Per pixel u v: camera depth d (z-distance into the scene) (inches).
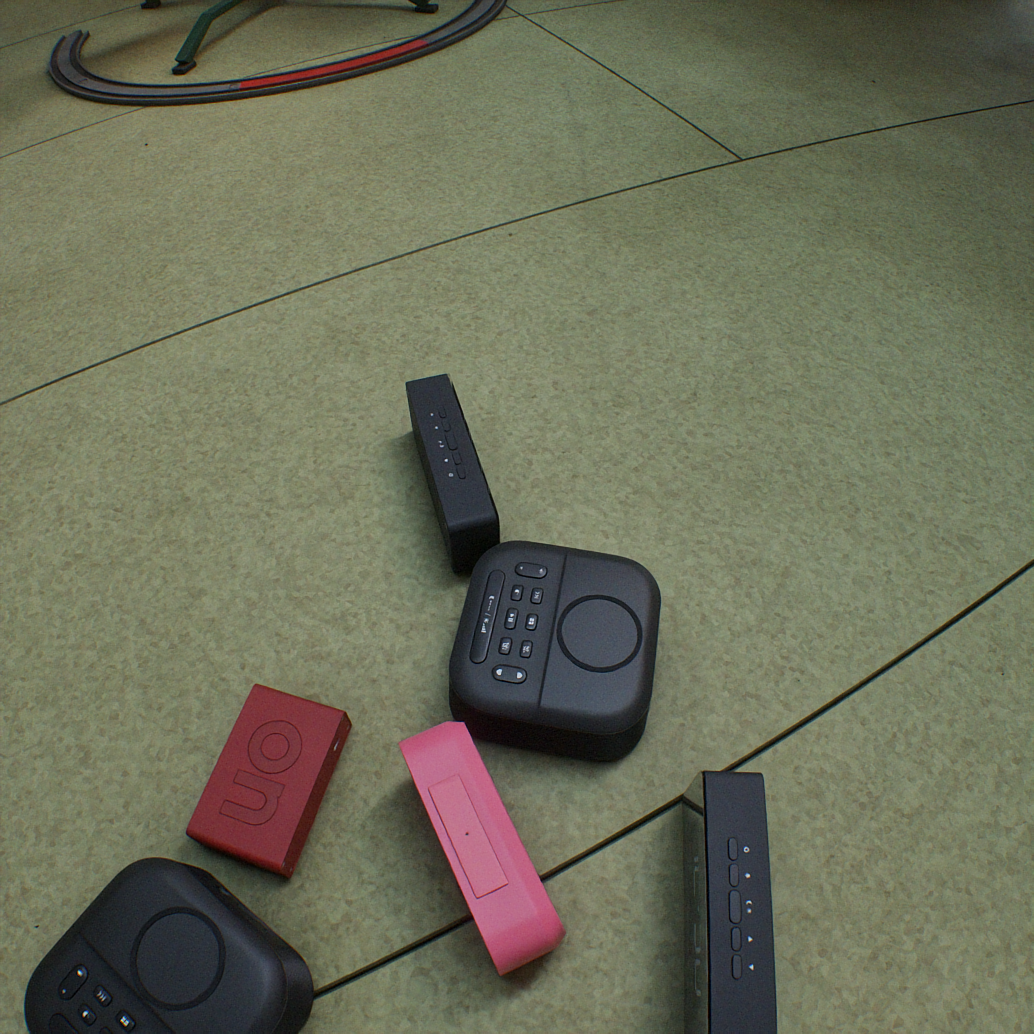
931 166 36.76
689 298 29.36
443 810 15.18
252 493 23.71
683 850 17.29
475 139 37.06
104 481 24.04
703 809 15.71
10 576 21.83
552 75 41.94
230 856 17.23
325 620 21.07
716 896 14.62
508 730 18.15
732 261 30.88
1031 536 22.65
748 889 14.68
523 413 25.66
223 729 19.14
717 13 49.52
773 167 35.78
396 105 39.64
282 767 17.53
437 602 21.42
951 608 21.16
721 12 49.70
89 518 23.14
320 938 16.18
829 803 17.95
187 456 24.64
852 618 21.02
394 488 23.80
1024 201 35.22
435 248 31.31
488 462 24.41
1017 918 15.97
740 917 14.33
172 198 34.43
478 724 18.26
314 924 16.36
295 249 31.46
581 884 16.96
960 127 40.03
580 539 22.66
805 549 22.42
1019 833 17.21
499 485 23.86
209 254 31.45
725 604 21.34
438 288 29.69
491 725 18.13
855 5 52.79
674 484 23.88
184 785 18.23
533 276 30.12
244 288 29.92
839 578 21.81
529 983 15.67
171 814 17.78
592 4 50.02
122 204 34.36
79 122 40.57
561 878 17.05
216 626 20.93
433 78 41.78
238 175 35.46
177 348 27.84
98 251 32.00
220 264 30.98
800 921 16.31
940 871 16.80
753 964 13.80
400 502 23.48
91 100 42.33
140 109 41.00
